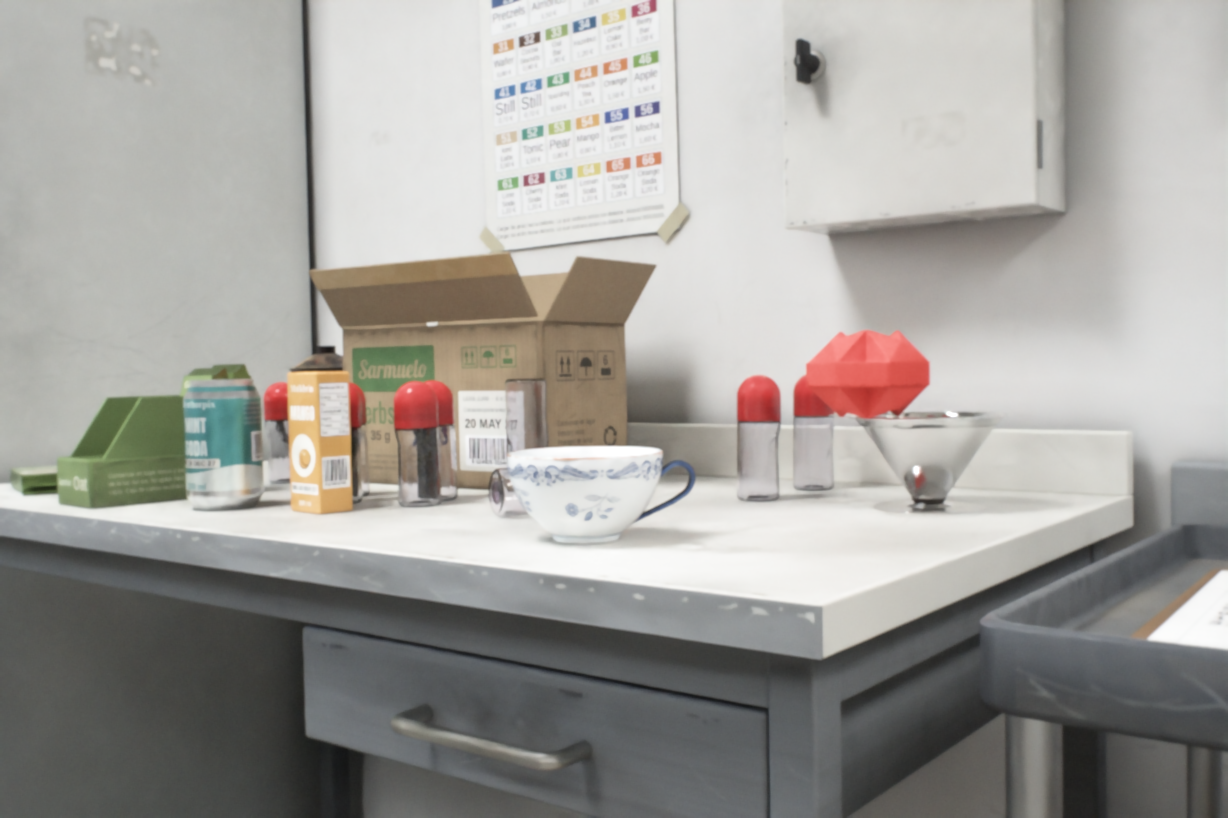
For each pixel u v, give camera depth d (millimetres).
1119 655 559
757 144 1266
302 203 1701
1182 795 1031
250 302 1634
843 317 1212
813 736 627
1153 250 1027
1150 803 1047
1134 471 1044
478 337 1171
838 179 1112
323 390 1001
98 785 1467
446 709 802
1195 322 1009
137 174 1502
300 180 1698
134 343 1500
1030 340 1096
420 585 764
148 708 1519
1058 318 1079
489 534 861
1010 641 590
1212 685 534
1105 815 1040
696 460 1292
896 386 895
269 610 923
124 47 1487
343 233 1688
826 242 1220
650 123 1346
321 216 1717
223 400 1033
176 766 1550
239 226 1620
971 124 1032
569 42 1414
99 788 1468
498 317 1150
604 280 1160
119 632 1487
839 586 634
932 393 1156
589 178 1404
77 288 1442
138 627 1507
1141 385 1038
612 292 1183
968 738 1148
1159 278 1025
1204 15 995
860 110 1096
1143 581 830
